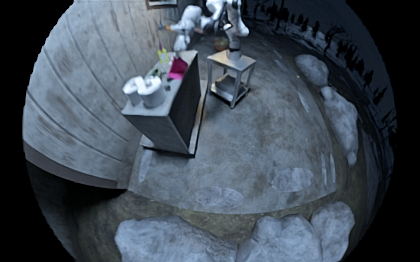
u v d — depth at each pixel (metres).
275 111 1.387
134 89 0.411
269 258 0.315
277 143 1.153
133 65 0.836
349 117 0.857
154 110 0.468
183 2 1.171
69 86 0.222
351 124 0.815
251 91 1.576
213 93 1.545
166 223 0.648
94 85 0.448
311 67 1.803
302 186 0.866
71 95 0.260
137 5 0.409
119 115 0.800
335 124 1.162
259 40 3.400
